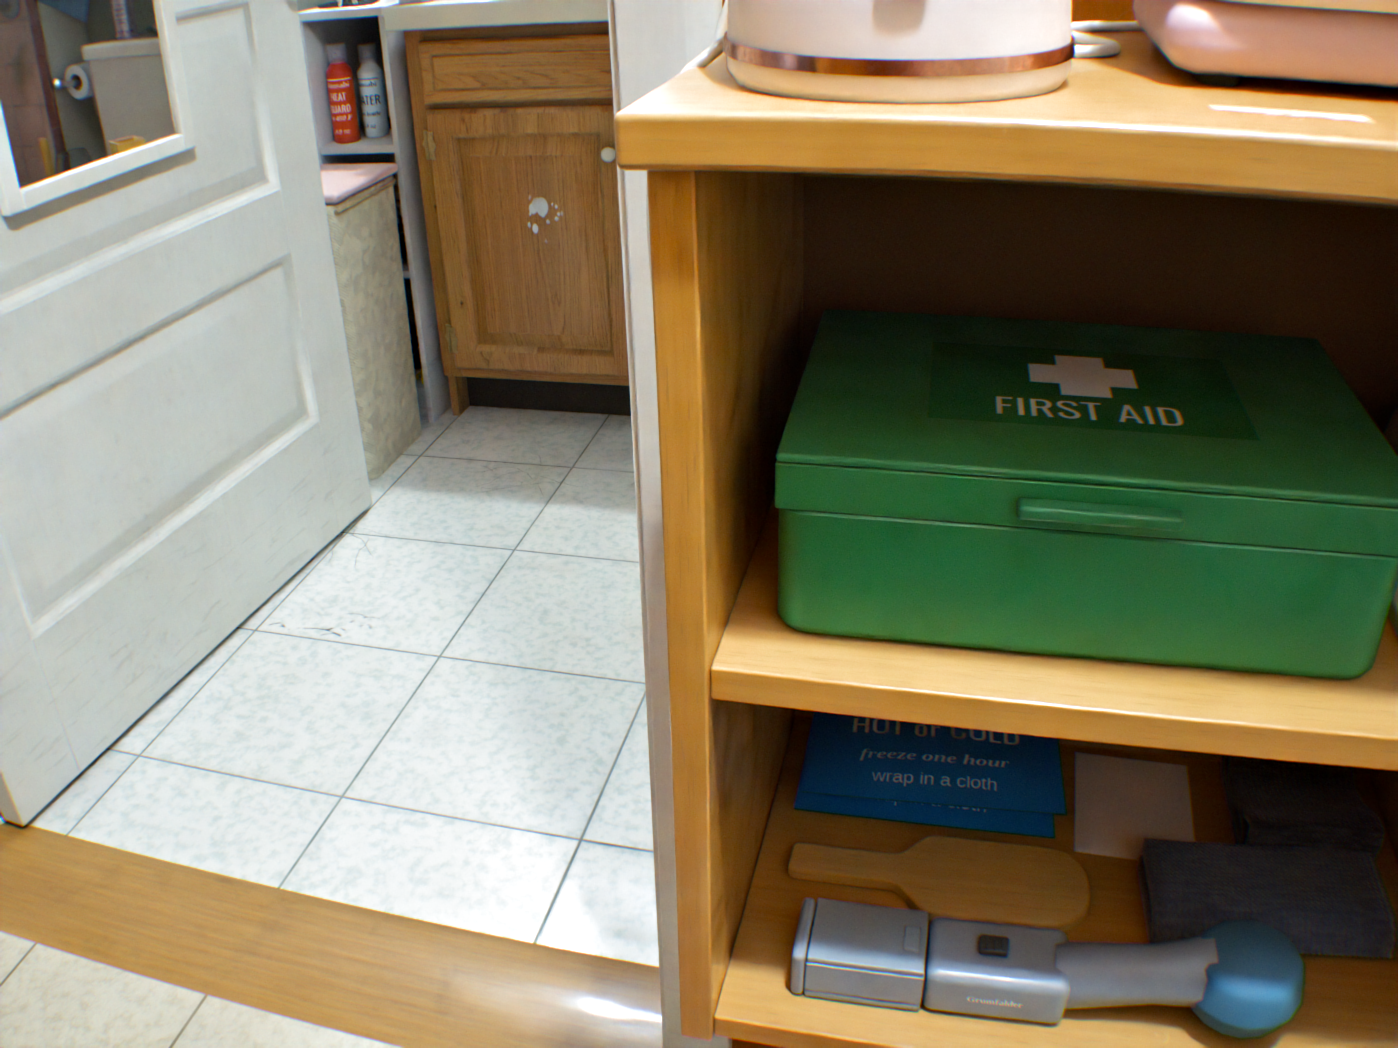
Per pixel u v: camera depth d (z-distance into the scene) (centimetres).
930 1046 54.1
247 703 160.7
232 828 138.4
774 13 36.3
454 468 222.1
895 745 69.4
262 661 169.5
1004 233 59.6
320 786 144.7
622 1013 111.4
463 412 245.3
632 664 163.9
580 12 191.9
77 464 141.6
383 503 211.3
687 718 47.8
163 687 161.0
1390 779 63.5
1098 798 68.1
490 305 225.6
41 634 138.3
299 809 141.0
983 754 67.9
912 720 45.2
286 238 175.7
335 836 136.6
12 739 135.1
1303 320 56.7
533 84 203.3
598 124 203.0
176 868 132.1
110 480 147.5
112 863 132.8
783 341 58.6
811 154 35.2
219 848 135.4
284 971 117.9
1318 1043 51.2
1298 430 43.8
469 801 141.0
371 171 207.4
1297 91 37.4
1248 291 57.0
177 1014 113.7
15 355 129.5
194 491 164.3
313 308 184.8
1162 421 45.1
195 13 149.7
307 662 168.7
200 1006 114.6
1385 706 41.0
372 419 215.2
